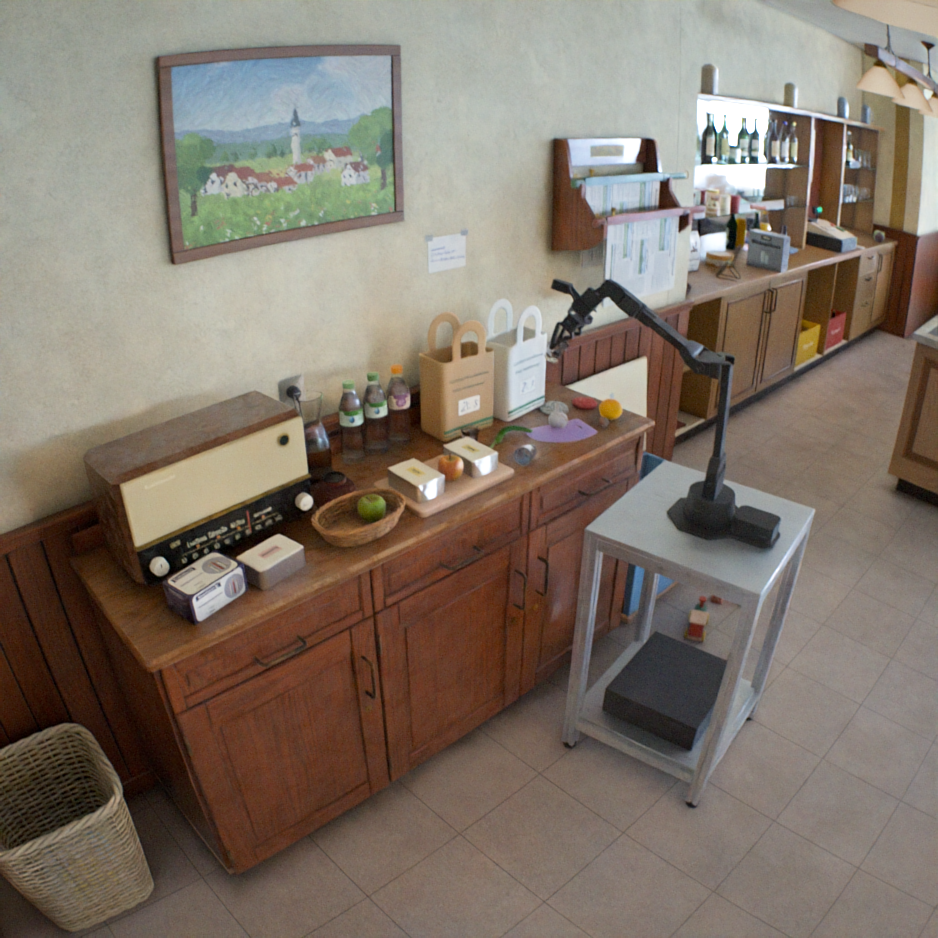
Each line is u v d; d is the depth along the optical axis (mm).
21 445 1559
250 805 1729
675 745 2119
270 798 1770
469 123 2101
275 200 1776
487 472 2002
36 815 1754
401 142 1951
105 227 1521
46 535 1644
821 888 1743
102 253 1540
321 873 1896
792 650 2673
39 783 1831
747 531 1859
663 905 1775
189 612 1469
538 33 2136
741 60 4072
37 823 1757
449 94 2013
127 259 1587
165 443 1568
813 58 4732
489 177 2232
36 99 1285
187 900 1775
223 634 1473
